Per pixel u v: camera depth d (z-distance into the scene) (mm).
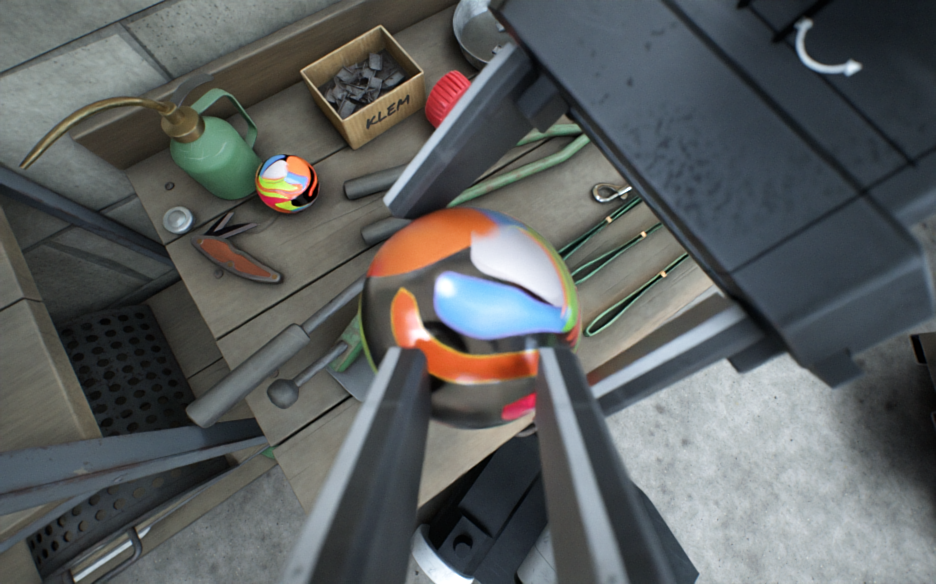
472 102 106
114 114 464
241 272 476
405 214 126
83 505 589
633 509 50
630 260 513
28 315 371
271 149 538
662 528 1046
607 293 500
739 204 71
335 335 475
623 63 78
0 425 346
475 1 579
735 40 71
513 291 101
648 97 76
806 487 1244
